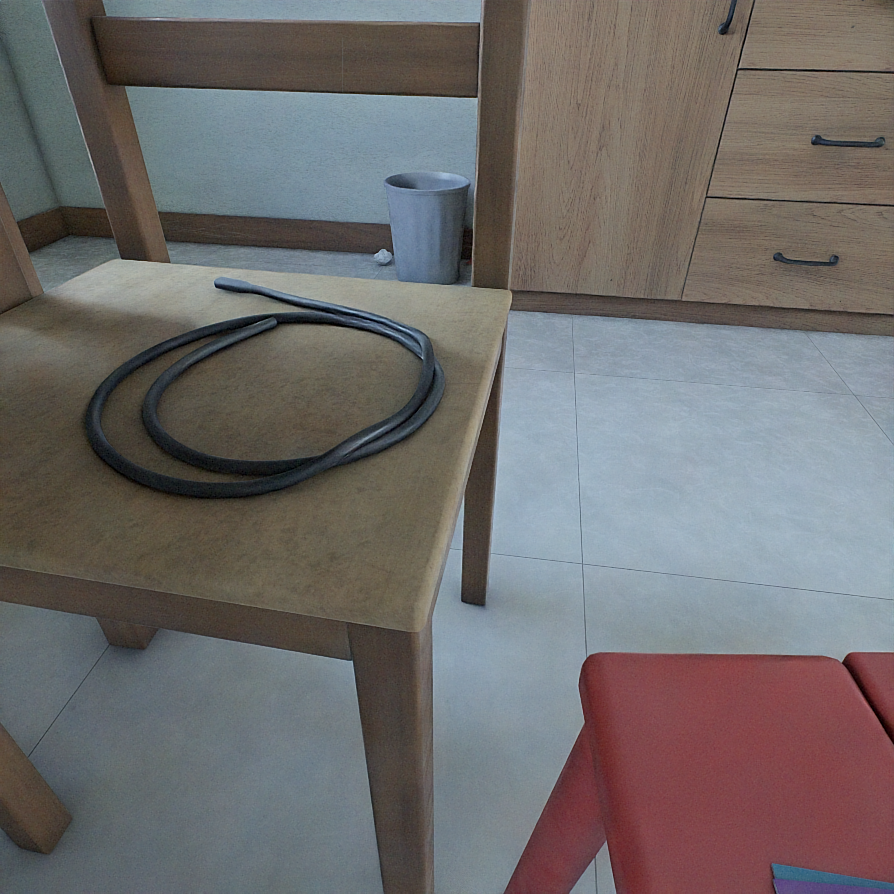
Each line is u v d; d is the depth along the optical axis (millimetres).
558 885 318
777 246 1440
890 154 1301
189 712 690
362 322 472
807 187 1360
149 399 371
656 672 228
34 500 305
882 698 221
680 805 190
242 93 1833
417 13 1653
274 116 1857
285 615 292
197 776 632
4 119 1882
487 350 450
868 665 232
